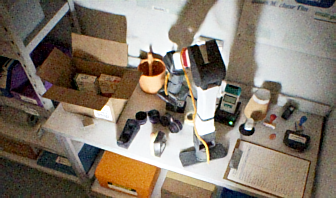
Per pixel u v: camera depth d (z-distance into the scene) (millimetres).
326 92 1194
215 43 856
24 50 1078
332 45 1017
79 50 1237
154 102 1335
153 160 1186
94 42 1200
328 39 1005
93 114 1272
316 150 1196
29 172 2230
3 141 1999
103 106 1104
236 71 1265
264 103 1194
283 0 954
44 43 1417
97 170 1748
